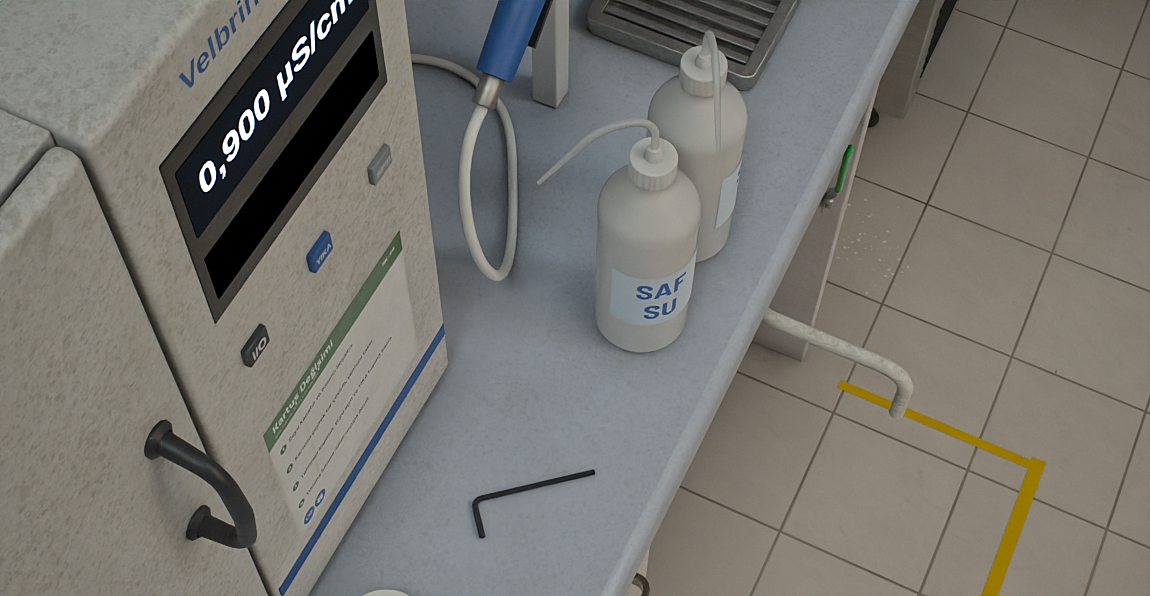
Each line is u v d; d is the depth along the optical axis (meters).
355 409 1.015
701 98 1.093
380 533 1.114
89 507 0.725
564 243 1.245
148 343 0.717
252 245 0.776
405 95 0.888
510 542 1.110
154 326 0.729
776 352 2.219
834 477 2.115
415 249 1.004
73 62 0.629
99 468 0.719
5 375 0.615
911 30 2.185
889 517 2.083
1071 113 2.447
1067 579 2.034
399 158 0.917
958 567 2.045
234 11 0.672
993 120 2.440
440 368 1.155
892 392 2.184
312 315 0.887
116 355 0.693
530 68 1.342
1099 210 2.347
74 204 0.614
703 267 1.233
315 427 0.959
